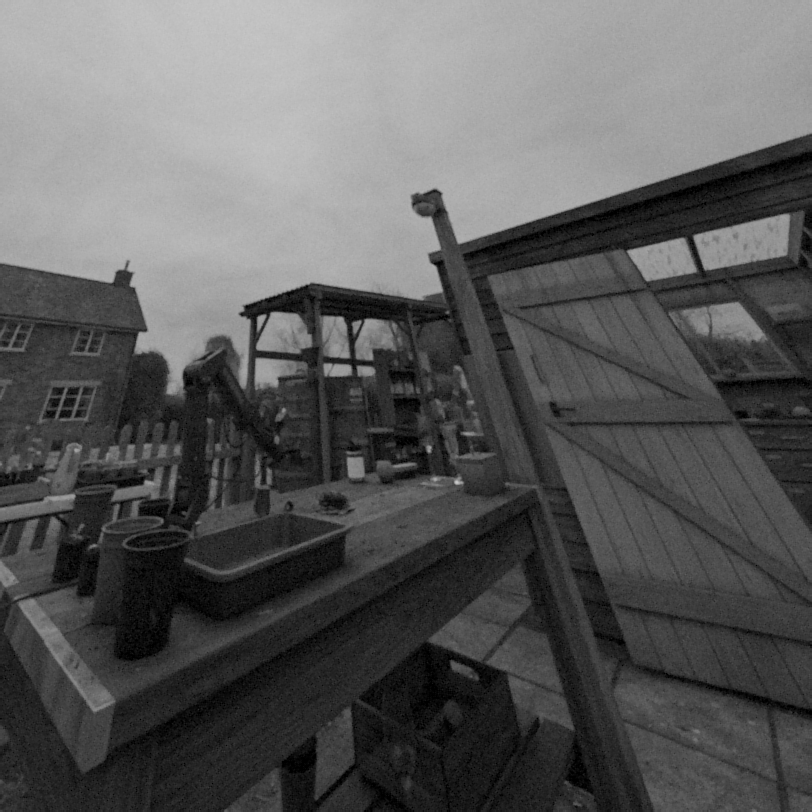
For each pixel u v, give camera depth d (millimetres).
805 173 1995
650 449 1918
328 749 991
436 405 4725
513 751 967
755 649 1494
